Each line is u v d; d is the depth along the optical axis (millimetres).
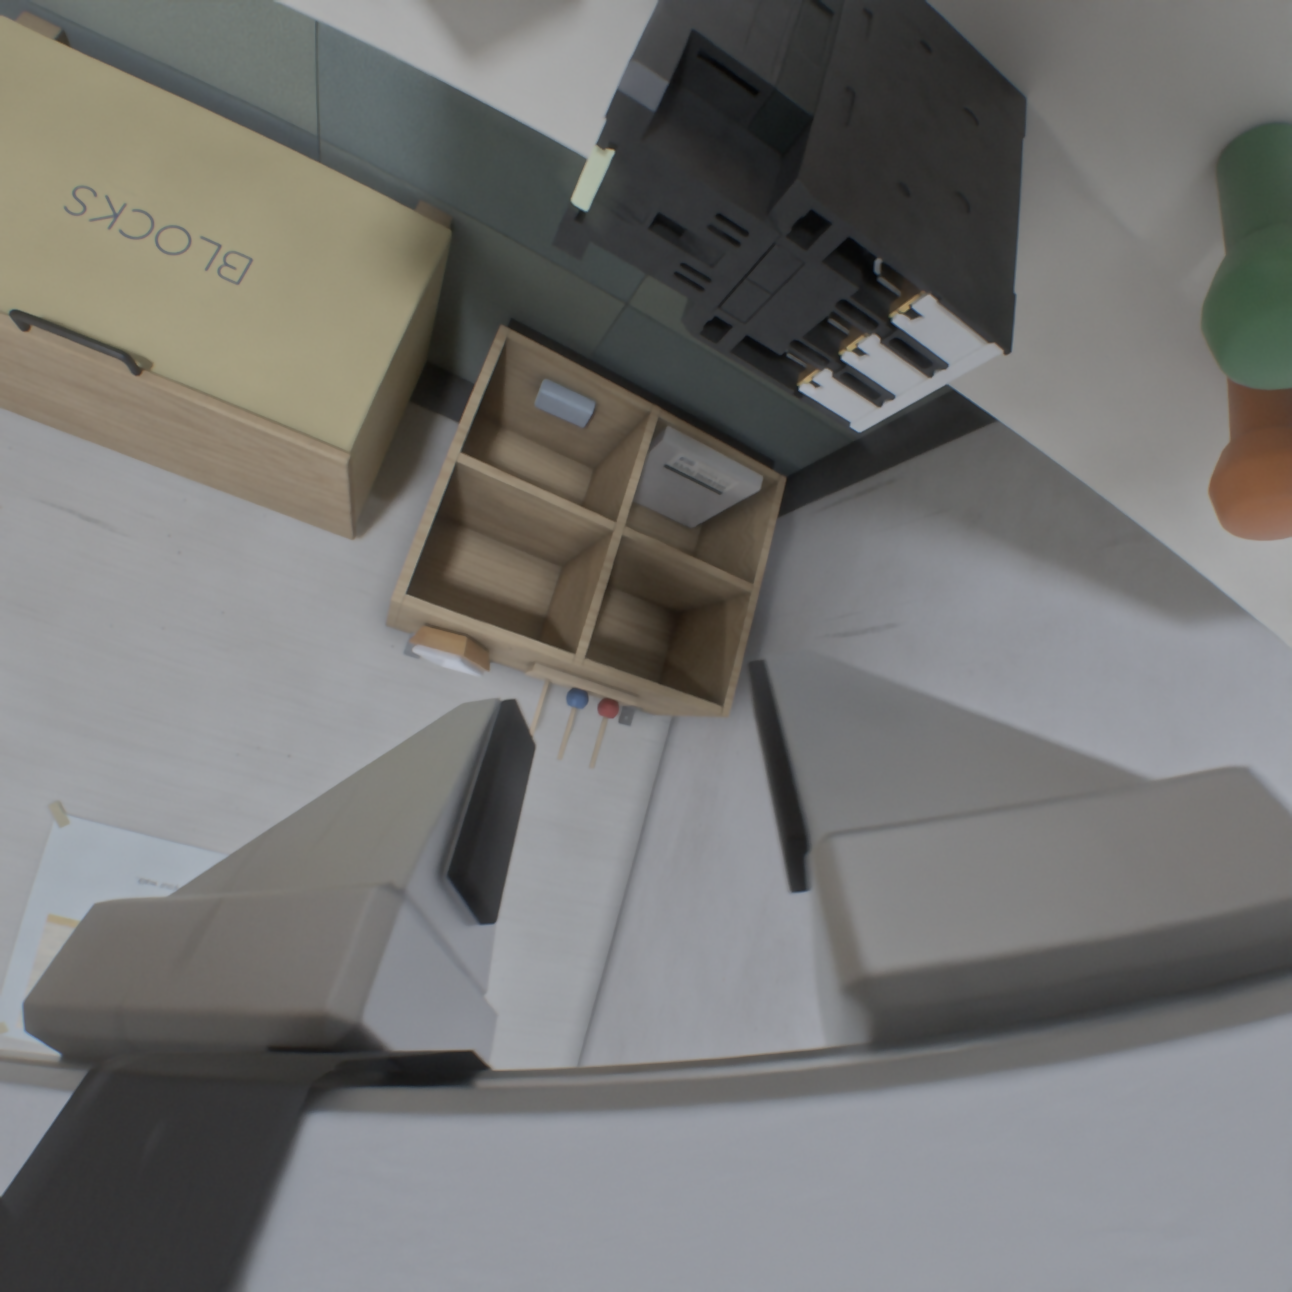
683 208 105
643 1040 1036
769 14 98
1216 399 200
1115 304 180
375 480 1131
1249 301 109
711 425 1154
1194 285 164
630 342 987
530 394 1096
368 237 751
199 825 961
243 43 605
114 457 944
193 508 994
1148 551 560
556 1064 1183
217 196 673
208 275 665
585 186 107
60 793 875
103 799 902
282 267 703
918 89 113
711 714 1087
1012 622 679
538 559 1248
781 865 887
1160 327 182
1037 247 171
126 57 636
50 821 865
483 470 919
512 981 1162
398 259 766
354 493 893
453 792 55
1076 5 111
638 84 86
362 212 749
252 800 1000
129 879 906
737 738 1106
